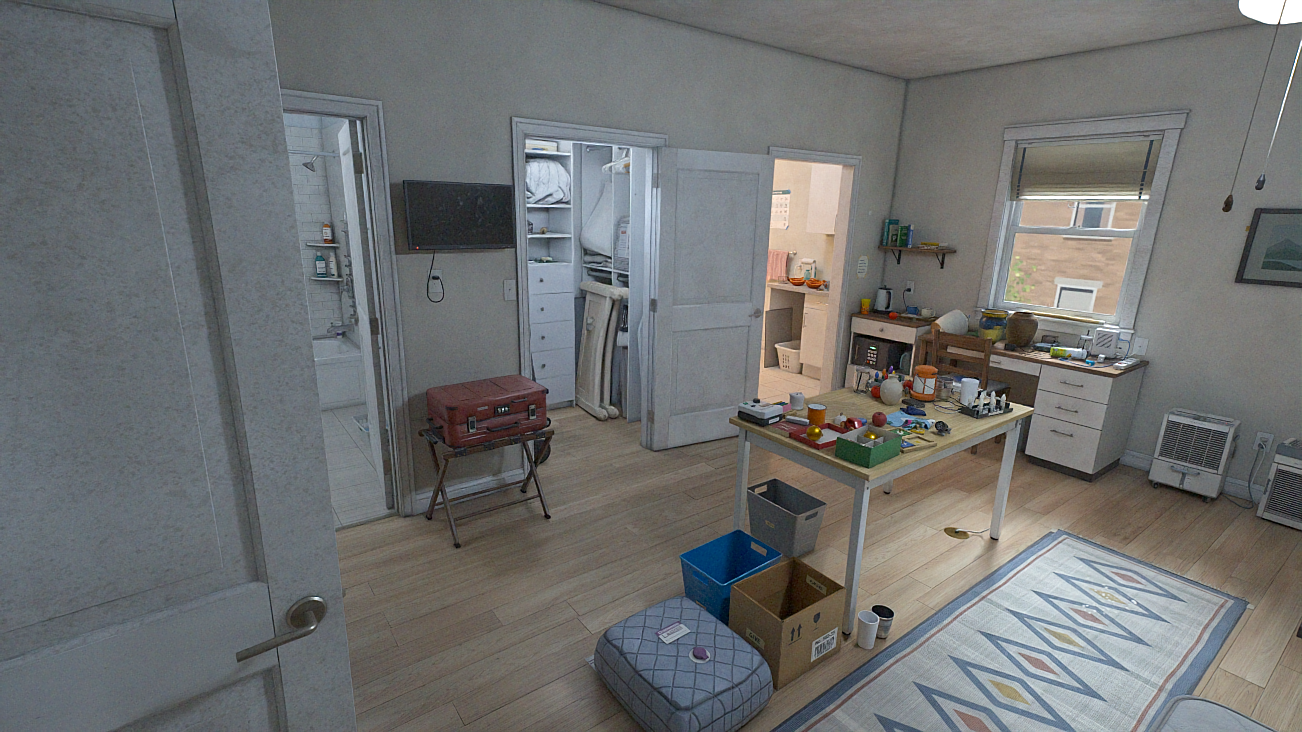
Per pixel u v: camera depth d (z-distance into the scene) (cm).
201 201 92.0
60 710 94.2
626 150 475.7
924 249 505.6
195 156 90.4
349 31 271.1
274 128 95.4
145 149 86.8
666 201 387.3
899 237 525.5
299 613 112.4
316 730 120.1
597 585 278.7
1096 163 423.6
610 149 528.3
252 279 97.6
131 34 84.3
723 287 424.1
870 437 247.9
